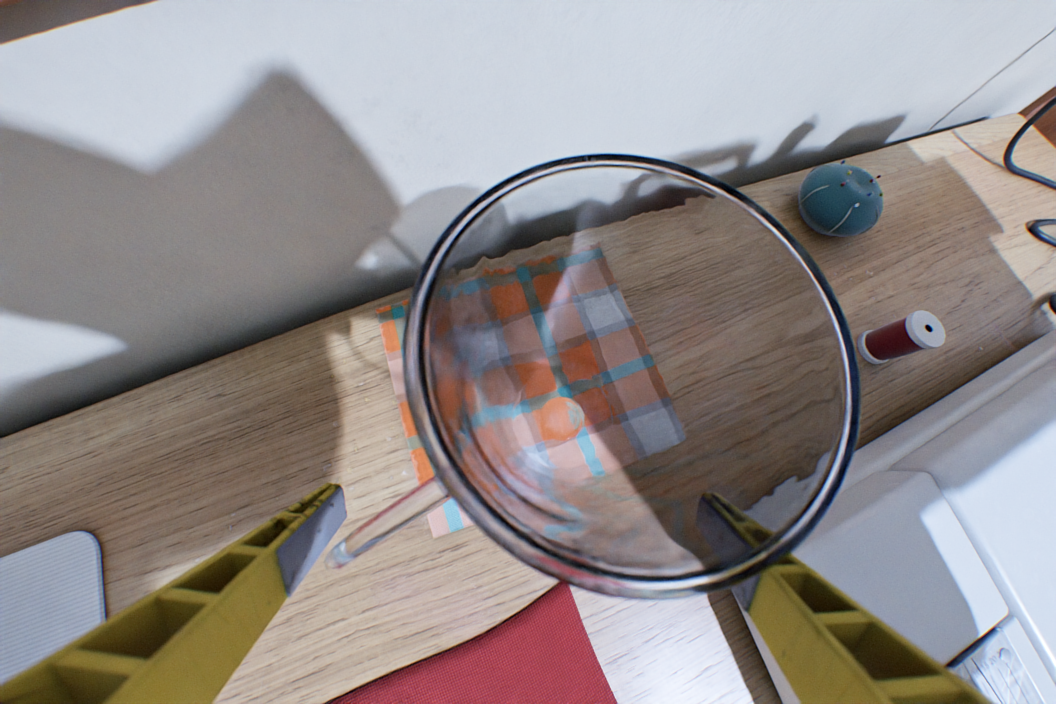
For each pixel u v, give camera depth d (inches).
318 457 8.00
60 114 3.68
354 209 7.03
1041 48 10.49
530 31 5.10
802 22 6.54
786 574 2.41
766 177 12.35
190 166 4.90
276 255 7.24
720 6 5.70
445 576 7.34
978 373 9.31
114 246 5.44
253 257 7.02
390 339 8.81
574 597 7.30
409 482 7.93
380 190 6.87
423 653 6.85
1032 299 10.26
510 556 7.53
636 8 5.29
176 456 7.83
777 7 6.05
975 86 11.39
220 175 5.22
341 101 5.01
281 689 6.49
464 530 7.66
